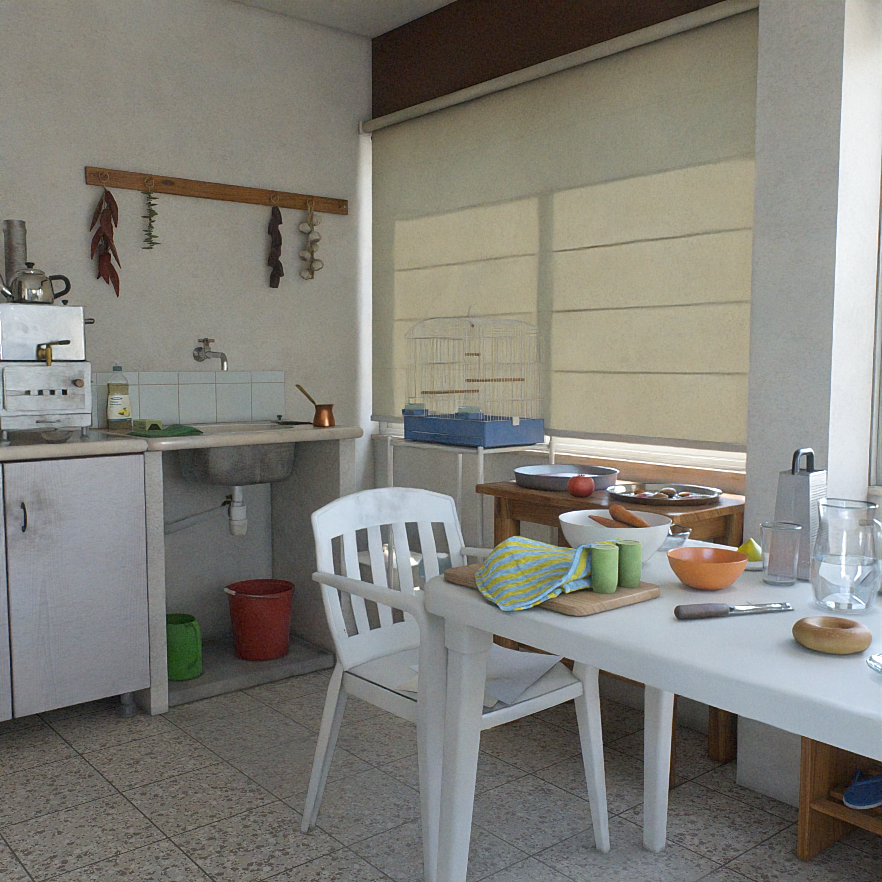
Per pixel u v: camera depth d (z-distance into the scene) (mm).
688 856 2117
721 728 2605
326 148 3790
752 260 2358
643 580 1707
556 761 2617
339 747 2711
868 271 2296
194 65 3411
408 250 3725
